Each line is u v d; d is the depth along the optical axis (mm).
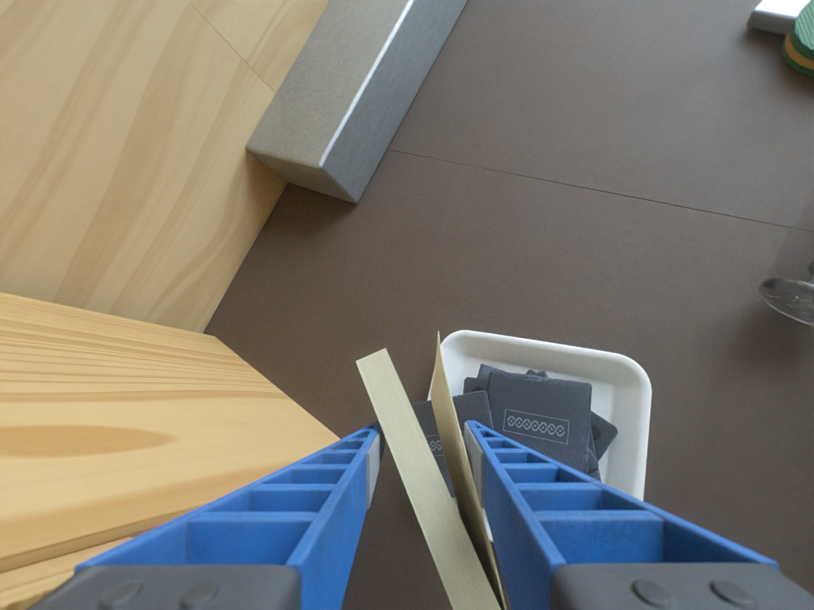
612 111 424
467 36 565
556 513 68
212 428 325
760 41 378
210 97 498
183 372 408
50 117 383
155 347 437
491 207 454
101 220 451
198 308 599
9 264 400
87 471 212
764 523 273
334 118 483
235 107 529
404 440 132
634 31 444
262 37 524
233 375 475
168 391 350
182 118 481
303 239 584
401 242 498
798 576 258
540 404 328
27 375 269
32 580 153
